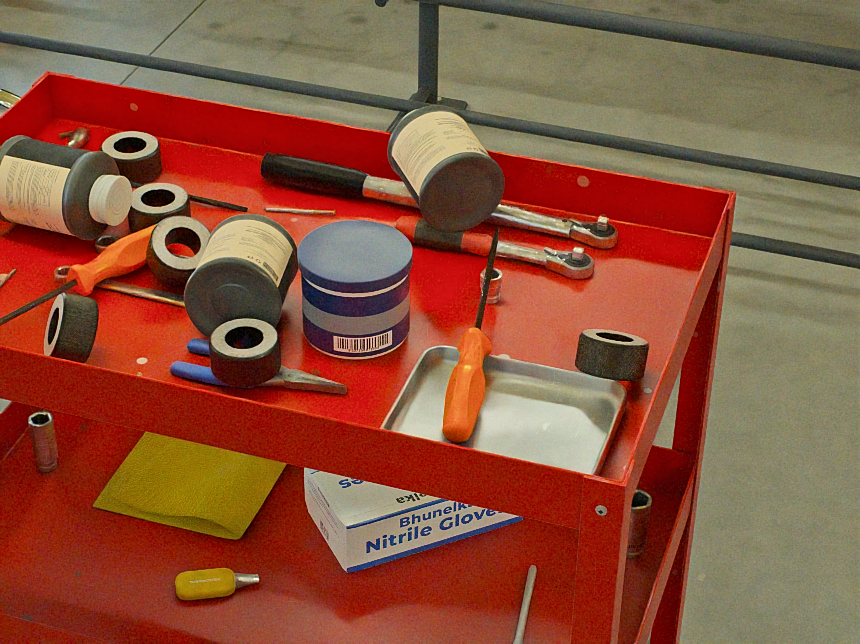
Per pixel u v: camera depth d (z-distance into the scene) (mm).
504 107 3757
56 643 1804
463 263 1821
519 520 2013
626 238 1863
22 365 1605
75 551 1965
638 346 1627
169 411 1579
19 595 1909
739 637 2525
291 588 1924
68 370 1590
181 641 1858
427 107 1840
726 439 2880
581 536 1503
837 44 4013
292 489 2054
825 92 3830
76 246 1836
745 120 3726
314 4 4140
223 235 1696
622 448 1587
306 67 3889
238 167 1968
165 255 1753
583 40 4011
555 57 3943
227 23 4055
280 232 1720
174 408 1575
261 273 1642
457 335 1720
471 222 1826
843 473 2816
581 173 1872
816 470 2821
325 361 1684
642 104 3776
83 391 1598
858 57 3029
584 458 1570
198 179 1946
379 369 1675
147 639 1860
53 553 1962
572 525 1504
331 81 3839
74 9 4102
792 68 3917
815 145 3646
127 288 1766
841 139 3668
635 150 3423
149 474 2059
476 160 1780
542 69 3897
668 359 1599
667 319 1747
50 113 2039
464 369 1608
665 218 1869
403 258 1666
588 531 1498
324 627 1877
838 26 4086
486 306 1760
